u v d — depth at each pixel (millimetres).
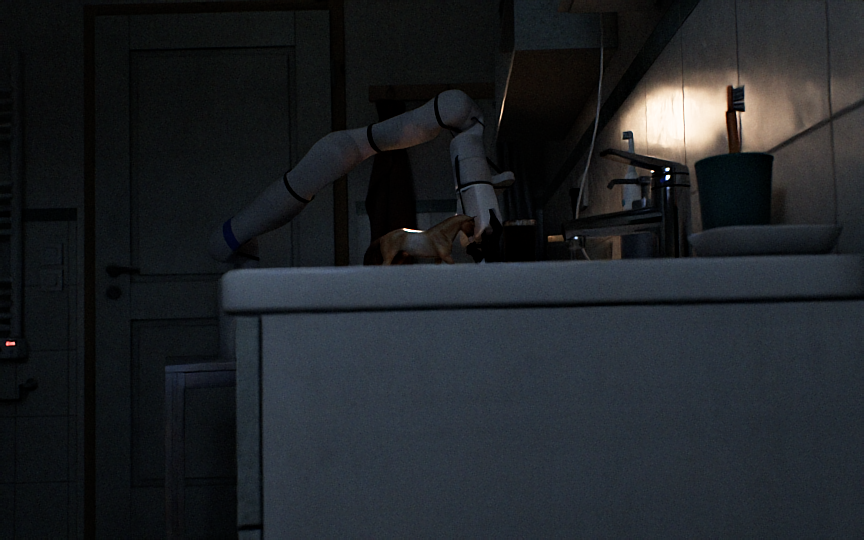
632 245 985
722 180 675
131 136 2792
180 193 2772
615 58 1502
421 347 542
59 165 2809
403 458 539
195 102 2788
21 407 2759
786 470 535
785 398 538
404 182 2665
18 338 2772
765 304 541
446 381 541
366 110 2807
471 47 2814
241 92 2788
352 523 537
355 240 2784
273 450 540
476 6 2821
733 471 536
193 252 2761
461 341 542
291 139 2785
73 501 2741
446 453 538
